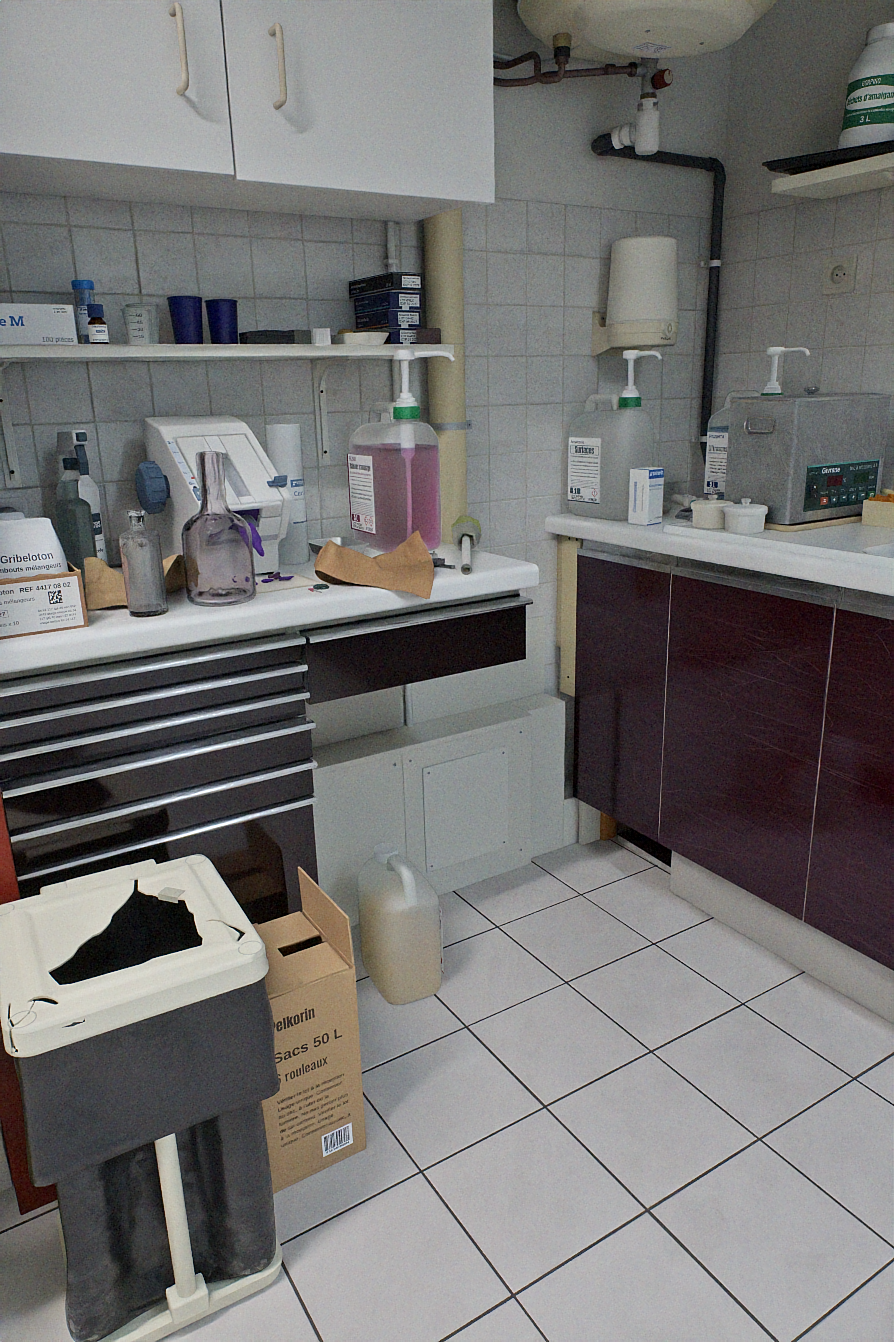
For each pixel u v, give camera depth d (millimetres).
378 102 1467
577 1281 1257
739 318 2336
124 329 1654
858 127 1814
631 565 2055
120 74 1270
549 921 2102
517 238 2032
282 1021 1338
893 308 1993
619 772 2220
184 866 1298
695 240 2299
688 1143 1480
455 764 2143
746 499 1853
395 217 1792
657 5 1606
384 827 2083
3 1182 1422
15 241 1533
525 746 2250
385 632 1536
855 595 1611
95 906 1211
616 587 2111
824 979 1856
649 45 1752
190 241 1677
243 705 1412
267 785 1476
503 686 2308
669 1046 1697
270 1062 1146
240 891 1508
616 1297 1234
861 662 1605
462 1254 1301
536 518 2245
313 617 1437
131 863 1396
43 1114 1017
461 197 1582
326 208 1685
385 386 1950
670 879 2199
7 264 1535
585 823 2427
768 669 1780
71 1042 1005
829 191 1994
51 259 1567
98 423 1669
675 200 2246
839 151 1830
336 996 1379
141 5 1263
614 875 2290
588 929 2067
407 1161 1460
